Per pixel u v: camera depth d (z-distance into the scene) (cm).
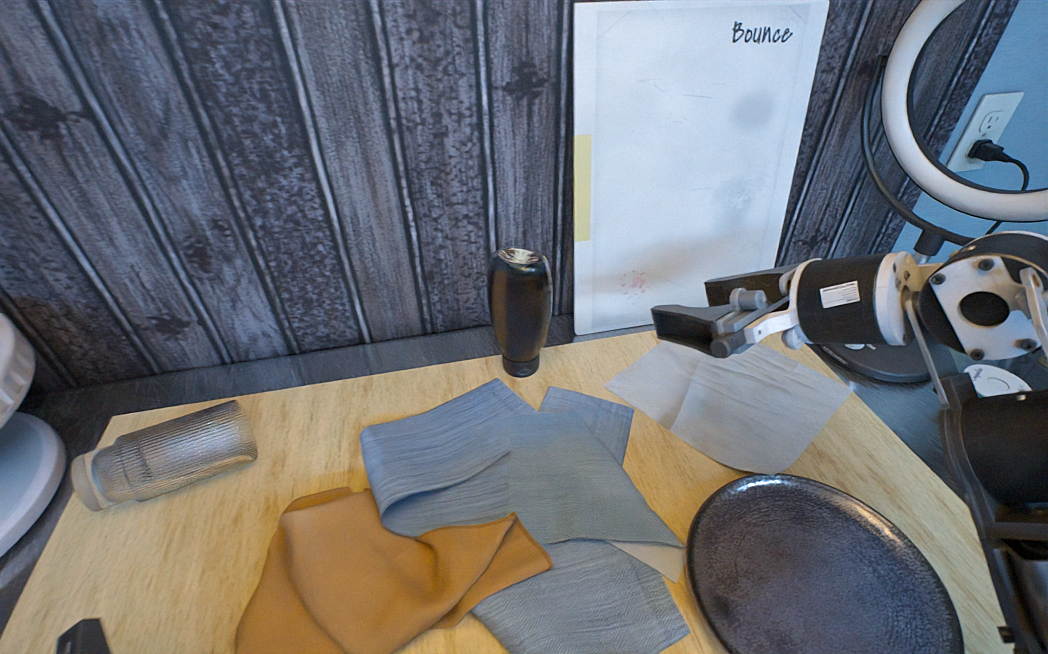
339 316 69.2
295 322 68.1
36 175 50.6
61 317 60.4
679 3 53.9
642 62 56.0
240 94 50.5
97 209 53.8
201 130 51.6
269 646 40.5
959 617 42.8
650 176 62.8
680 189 64.5
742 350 31.6
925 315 27.6
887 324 28.7
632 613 42.9
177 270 59.9
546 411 60.4
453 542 44.8
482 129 58.0
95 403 62.1
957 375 28.2
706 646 41.2
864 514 48.5
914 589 43.6
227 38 47.5
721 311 33.4
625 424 58.9
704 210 66.8
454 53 52.5
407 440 55.6
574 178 60.7
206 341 66.7
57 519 50.1
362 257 64.7
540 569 44.1
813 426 58.8
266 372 66.3
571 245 70.7
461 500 51.1
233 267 61.3
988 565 27.2
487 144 59.2
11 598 44.2
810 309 31.7
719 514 49.1
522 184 63.4
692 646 41.2
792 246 80.4
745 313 32.5
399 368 66.9
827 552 46.4
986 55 67.4
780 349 69.4
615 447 56.3
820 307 31.2
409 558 45.8
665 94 58.3
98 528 49.2
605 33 53.7
